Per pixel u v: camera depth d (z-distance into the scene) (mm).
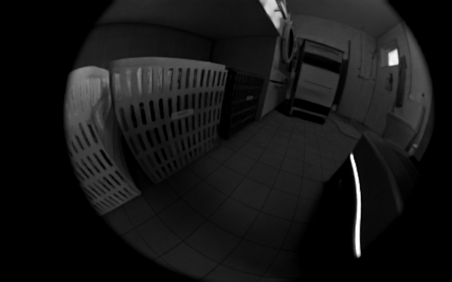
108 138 94
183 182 242
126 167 157
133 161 216
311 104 1285
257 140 558
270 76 677
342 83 818
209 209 184
